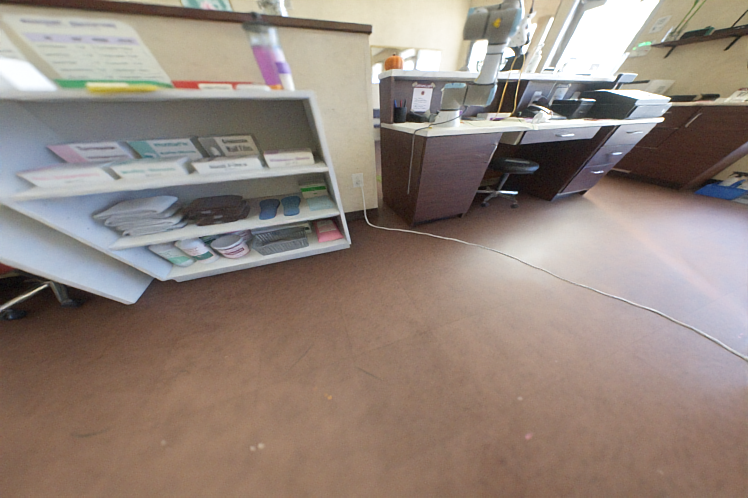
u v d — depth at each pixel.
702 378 0.605
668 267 1.009
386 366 0.643
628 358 0.655
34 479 0.456
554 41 2.597
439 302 0.848
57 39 0.557
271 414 0.547
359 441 0.501
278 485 0.444
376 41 3.426
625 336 0.716
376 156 3.270
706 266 1.012
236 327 0.764
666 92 1.968
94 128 0.698
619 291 0.886
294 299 0.871
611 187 1.959
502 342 0.703
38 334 0.750
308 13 2.958
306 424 0.529
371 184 1.276
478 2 3.314
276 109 0.817
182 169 0.648
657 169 1.925
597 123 1.123
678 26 1.723
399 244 1.204
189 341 0.720
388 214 1.535
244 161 0.687
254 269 1.035
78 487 0.445
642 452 0.479
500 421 0.529
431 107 1.275
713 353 0.664
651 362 0.644
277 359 0.665
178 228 0.814
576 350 0.678
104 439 0.509
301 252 1.043
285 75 0.609
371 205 1.416
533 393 0.579
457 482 0.444
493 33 0.663
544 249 1.146
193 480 0.451
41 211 0.578
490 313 0.801
